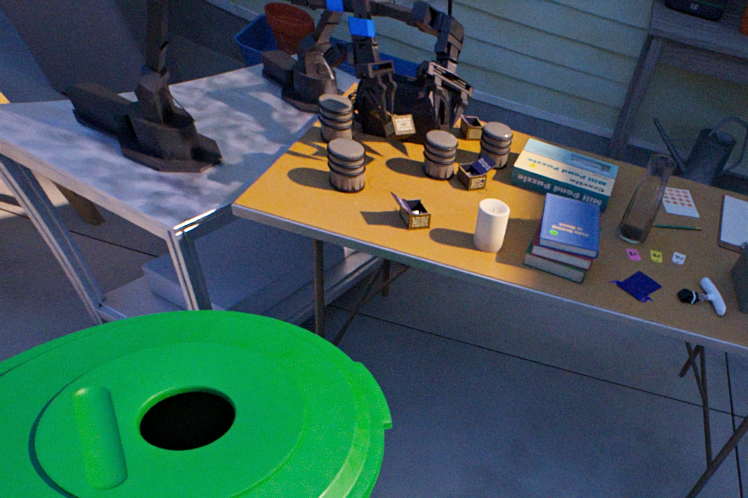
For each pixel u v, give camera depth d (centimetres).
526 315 240.1
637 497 190.0
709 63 246.6
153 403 91.3
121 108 149.6
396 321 222.0
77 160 141.8
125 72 260.2
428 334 220.9
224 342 101.7
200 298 150.9
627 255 146.1
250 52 267.1
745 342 131.8
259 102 178.7
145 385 91.7
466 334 225.2
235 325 104.8
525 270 133.5
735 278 146.3
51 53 258.4
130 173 143.4
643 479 195.5
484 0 287.2
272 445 89.0
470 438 192.1
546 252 131.2
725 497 197.5
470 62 306.6
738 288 143.2
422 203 136.3
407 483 176.1
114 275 208.1
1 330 184.6
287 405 94.4
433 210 141.9
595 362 229.5
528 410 205.6
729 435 217.4
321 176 141.4
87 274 172.0
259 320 110.4
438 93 143.2
